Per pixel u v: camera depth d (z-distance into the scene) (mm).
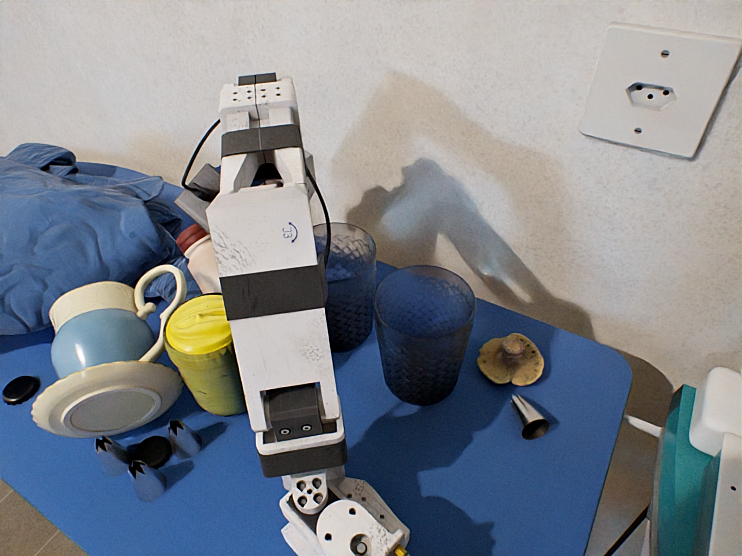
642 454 651
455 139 504
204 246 479
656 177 425
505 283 590
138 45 667
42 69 832
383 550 291
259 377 288
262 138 332
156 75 687
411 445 422
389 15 459
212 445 430
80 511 394
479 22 421
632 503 728
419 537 370
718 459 376
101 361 391
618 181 444
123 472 415
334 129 580
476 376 467
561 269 536
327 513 313
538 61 416
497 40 423
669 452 392
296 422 297
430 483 398
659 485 389
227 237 263
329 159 614
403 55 477
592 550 873
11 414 460
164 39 634
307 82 557
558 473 399
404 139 537
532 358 461
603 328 556
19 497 1320
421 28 451
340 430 313
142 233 511
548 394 450
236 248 265
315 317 282
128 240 507
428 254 627
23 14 761
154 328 527
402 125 527
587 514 376
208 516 388
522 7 397
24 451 433
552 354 481
